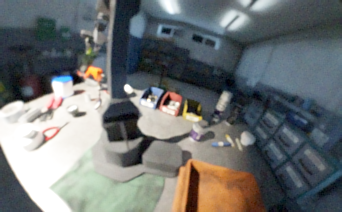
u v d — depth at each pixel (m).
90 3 1.493
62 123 0.271
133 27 3.755
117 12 0.133
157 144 0.293
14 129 0.141
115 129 0.212
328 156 0.134
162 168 0.252
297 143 0.254
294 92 1.519
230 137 0.519
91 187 0.166
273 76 2.284
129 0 0.135
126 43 0.173
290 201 0.139
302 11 0.742
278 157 0.326
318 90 0.932
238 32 3.328
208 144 0.429
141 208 0.167
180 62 5.326
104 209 0.138
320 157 0.144
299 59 1.372
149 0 2.690
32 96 0.859
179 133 0.449
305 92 1.229
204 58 5.212
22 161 0.106
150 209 0.170
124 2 0.131
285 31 1.619
